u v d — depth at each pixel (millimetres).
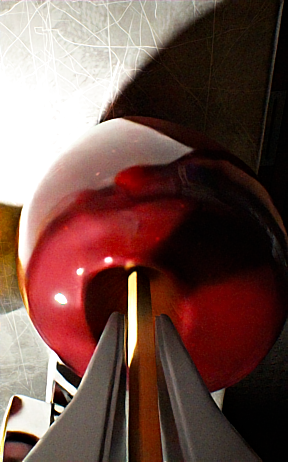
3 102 167
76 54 156
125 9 148
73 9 149
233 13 147
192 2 146
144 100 164
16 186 186
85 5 148
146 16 149
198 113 165
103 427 56
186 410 58
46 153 177
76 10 149
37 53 157
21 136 174
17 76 162
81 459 51
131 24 150
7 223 196
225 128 168
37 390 256
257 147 172
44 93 164
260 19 148
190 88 161
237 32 150
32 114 169
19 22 152
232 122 167
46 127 171
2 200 190
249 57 154
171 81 160
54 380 217
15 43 156
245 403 1646
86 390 64
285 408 1650
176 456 57
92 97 164
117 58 156
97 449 53
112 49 155
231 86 160
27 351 239
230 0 145
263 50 153
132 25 151
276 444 1779
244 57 154
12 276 212
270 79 159
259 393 1611
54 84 162
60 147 175
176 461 57
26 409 199
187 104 164
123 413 73
